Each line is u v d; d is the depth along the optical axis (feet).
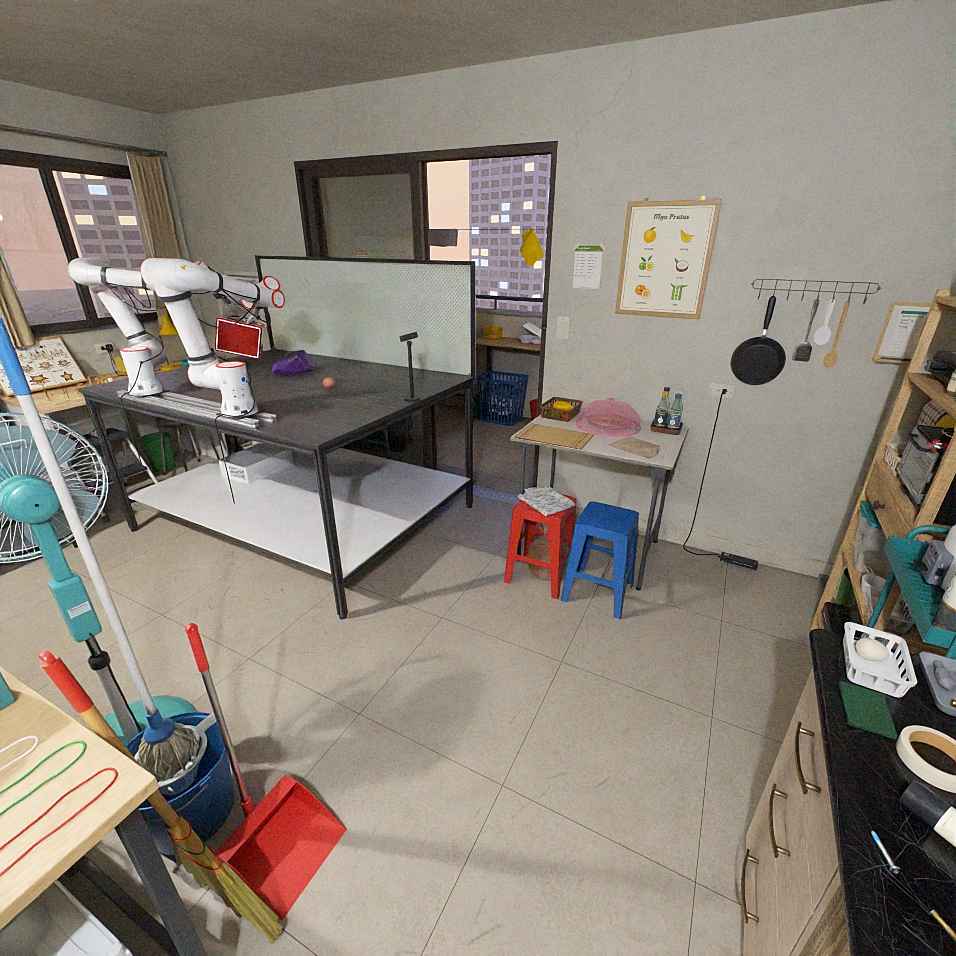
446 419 16.531
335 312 10.785
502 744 5.756
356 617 7.690
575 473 10.200
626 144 7.651
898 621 5.234
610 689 6.492
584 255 8.531
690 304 8.059
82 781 2.673
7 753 2.814
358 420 7.258
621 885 4.496
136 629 7.394
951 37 5.804
